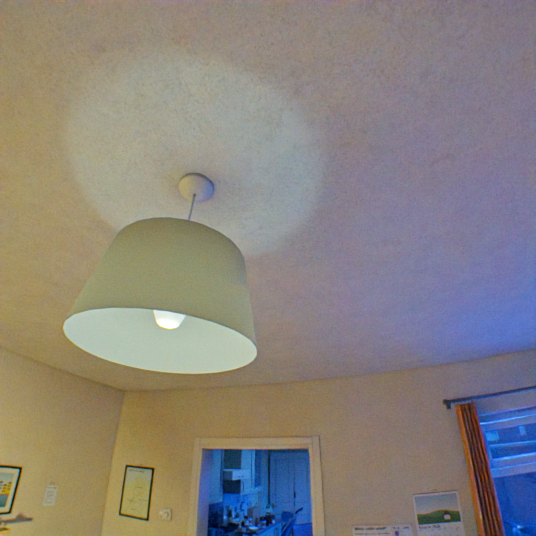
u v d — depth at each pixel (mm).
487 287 1141
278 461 5879
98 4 385
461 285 1124
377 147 621
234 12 412
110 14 400
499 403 1835
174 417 2587
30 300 1226
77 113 539
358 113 557
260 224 830
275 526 4330
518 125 553
